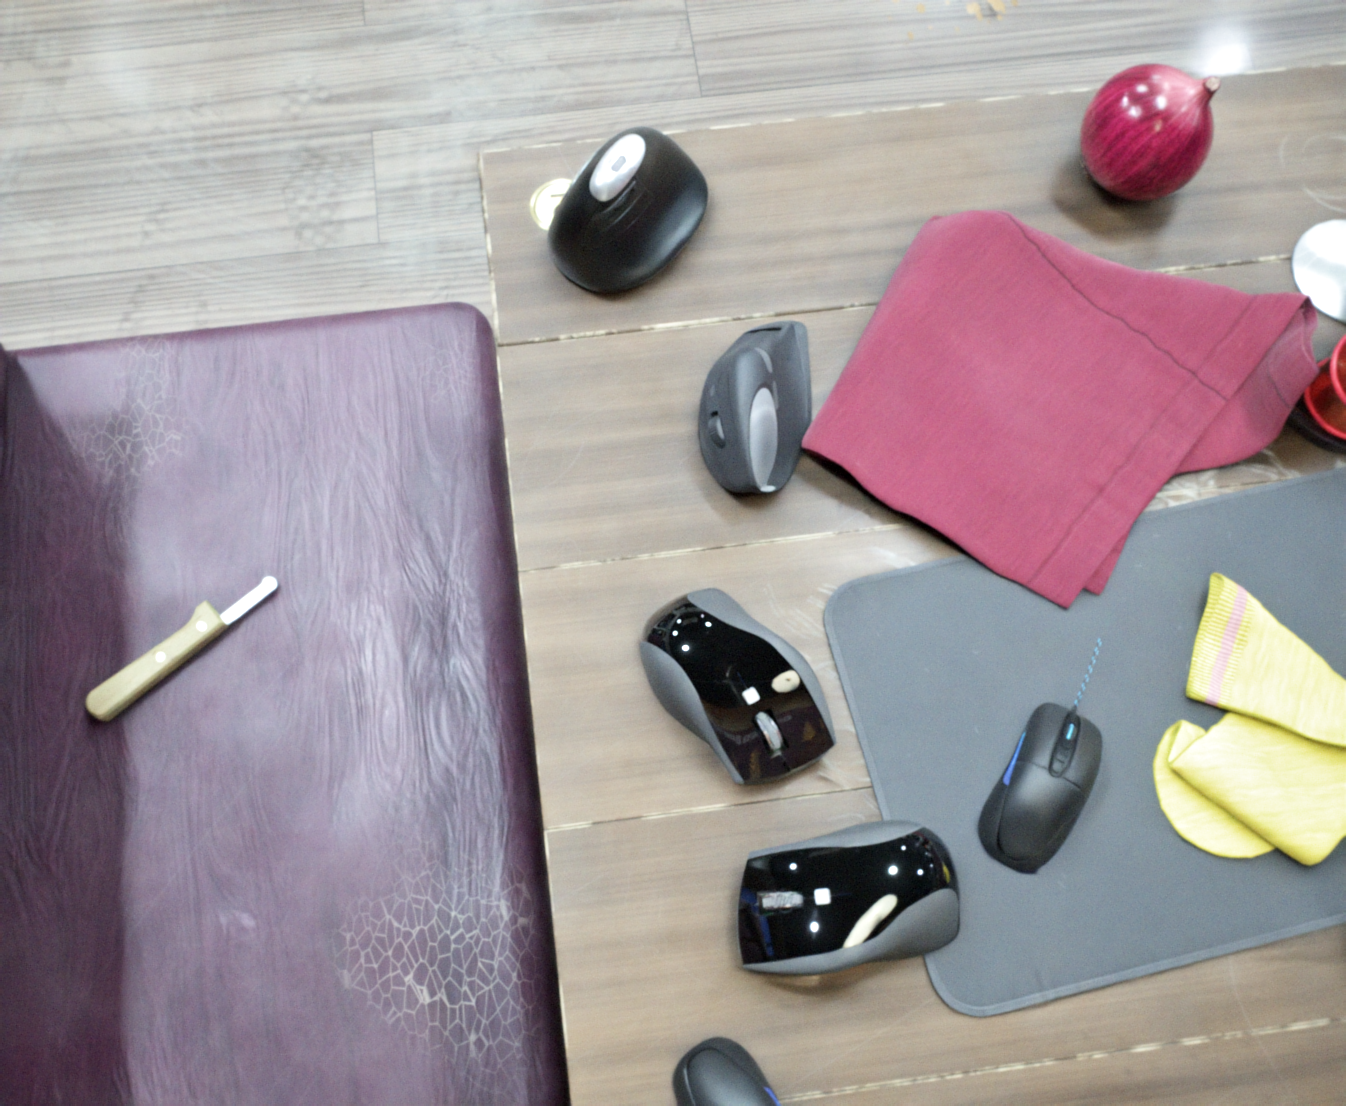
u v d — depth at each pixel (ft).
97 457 3.500
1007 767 2.220
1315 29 5.951
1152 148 2.470
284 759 3.215
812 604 2.363
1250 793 2.179
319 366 3.601
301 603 3.358
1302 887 2.183
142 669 3.242
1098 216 2.662
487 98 5.783
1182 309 2.491
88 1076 2.957
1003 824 2.165
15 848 3.135
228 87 5.794
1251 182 2.694
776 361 2.413
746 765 2.191
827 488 2.444
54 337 5.343
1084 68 5.864
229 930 3.071
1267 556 2.392
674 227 2.564
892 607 2.353
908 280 2.480
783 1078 2.081
